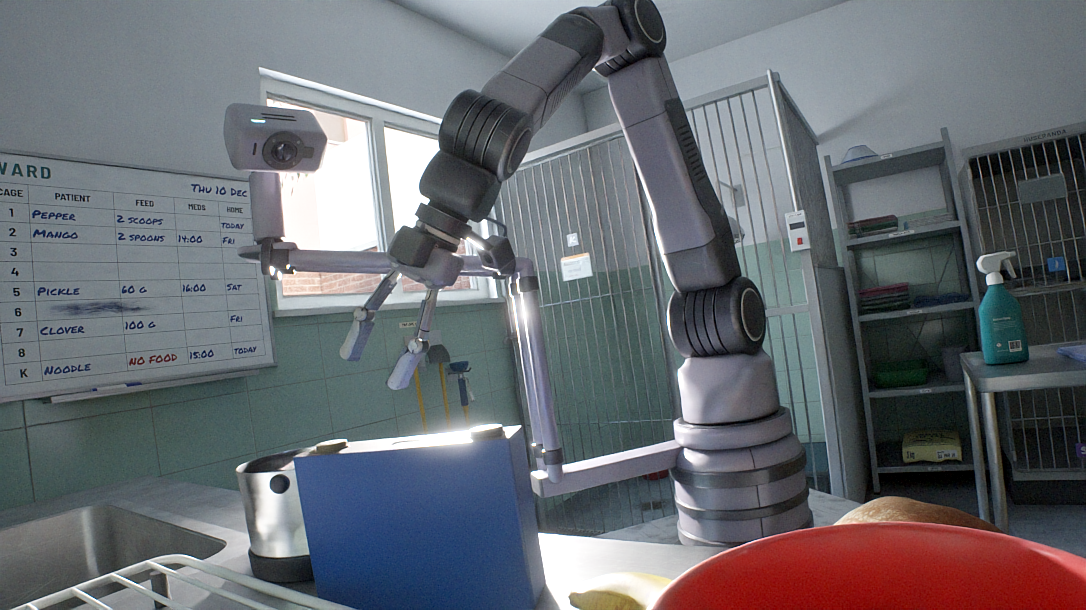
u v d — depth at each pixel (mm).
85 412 1335
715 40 3381
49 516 693
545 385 624
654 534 893
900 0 2868
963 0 2701
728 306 634
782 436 627
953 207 2793
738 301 637
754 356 658
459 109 420
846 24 3034
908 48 2865
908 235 2522
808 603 153
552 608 324
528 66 472
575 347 3417
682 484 660
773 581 154
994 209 2666
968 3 2689
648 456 662
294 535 408
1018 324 1239
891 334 2992
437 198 427
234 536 531
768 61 3294
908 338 2943
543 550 419
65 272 1330
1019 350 1236
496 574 329
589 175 3907
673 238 657
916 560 144
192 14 1713
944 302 2490
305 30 2094
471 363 2635
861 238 2620
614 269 3936
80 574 705
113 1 1509
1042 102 2541
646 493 3271
